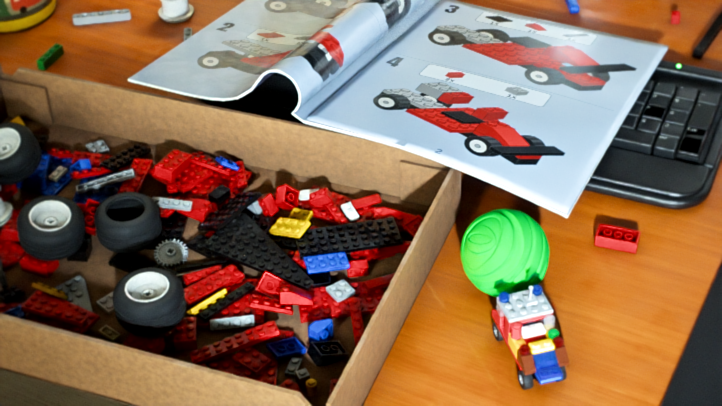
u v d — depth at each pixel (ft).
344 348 3.107
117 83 4.025
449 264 3.354
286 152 3.597
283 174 3.639
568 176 3.376
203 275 3.296
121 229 3.321
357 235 3.375
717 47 4.082
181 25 4.271
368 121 3.481
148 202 3.389
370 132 3.430
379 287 3.249
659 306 3.216
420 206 3.516
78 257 3.377
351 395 2.890
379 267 3.336
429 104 3.585
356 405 2.945
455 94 3.646
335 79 3.671
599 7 4.282
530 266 3.130
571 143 3.484
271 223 3.463
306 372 3.022
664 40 4.121
